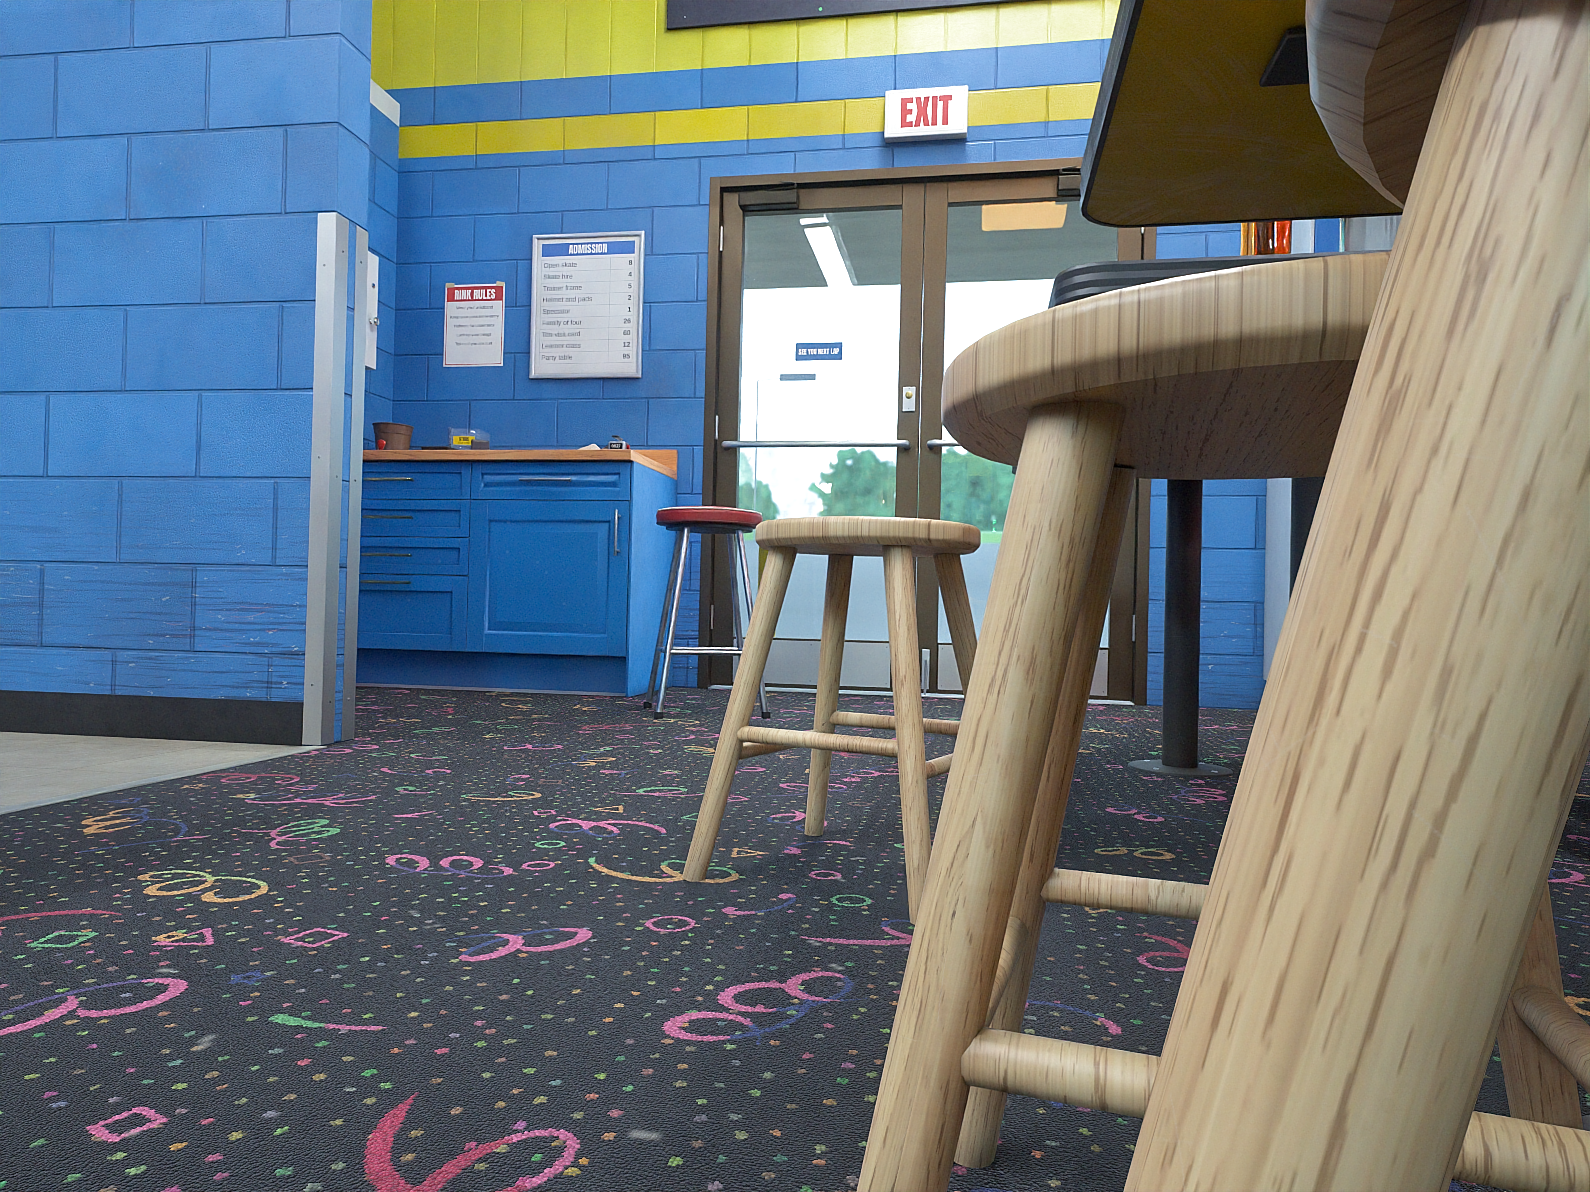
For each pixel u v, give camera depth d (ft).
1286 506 11.744
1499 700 0.359
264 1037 2.542
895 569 3.871
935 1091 1.133
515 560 12.361
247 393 7.680
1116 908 1.855
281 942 3.240
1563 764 0.364
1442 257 0.387
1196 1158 0.398
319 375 7.573
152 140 7.860
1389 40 0.457
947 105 13.190
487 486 12.467
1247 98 2.323
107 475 7.876
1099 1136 2.152
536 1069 2.394
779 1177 1.965
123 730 7.798
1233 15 2.009
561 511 12.266
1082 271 3.779
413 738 8.092
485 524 12.433
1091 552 1.235
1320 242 11.117
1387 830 0.368
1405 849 0.366
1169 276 3.700
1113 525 1.739
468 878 4.028
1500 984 0.370
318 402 7.571
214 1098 2.232
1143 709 12.240
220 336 7.729
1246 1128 0.386
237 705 7.634
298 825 4.907
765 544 4.145
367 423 14.089
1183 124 2.449
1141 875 4.331
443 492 12.539
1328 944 0.375
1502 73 0.382
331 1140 2.067
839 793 6.088
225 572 7.684
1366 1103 0.368
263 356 7.663
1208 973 0.414
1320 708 0.391
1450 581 0.365
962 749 1.207
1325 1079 0.372
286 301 7.638
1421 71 0.482
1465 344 0.372
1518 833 0.363
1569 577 0.354
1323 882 0.379
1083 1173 2.008
